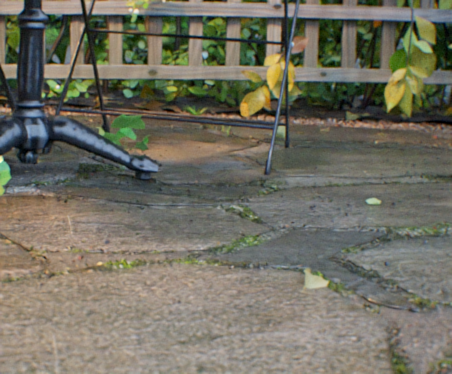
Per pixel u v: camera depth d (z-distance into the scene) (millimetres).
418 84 3156
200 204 1859
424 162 2487
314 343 1126
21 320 1157
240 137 2790
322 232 1685
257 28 3426
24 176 2046
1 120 1994
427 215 1856
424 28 3153
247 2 3541
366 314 1241
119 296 1269
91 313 1195
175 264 1433
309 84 3701
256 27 3432
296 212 1830
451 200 2013
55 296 1256
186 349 1089
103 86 3636
